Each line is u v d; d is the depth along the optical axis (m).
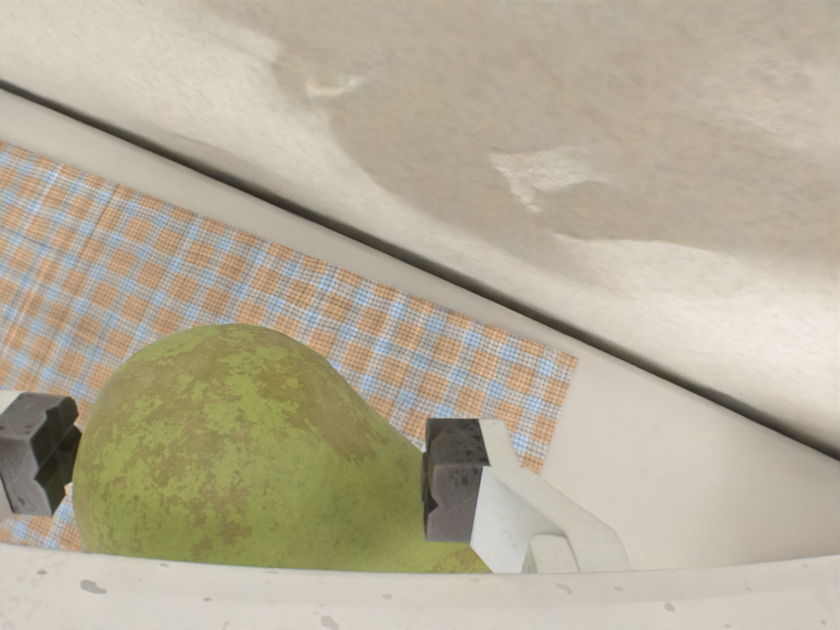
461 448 0.101
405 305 0.203
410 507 0.115
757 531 0.191
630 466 0.194
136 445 0.087
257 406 0.094
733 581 0.065
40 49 0.177
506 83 0.105
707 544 0.189
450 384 0.197
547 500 0.089
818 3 0.062
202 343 0.104
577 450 0.195
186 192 0.211
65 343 0.195
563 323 0.211
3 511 0.094
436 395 0.196
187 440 0.088
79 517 0.091
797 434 0.208
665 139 0.099
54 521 0.181
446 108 0.120
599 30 0.084
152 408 0.091
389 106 0.129
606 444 0.196
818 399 0.170
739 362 0.173
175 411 0.090
